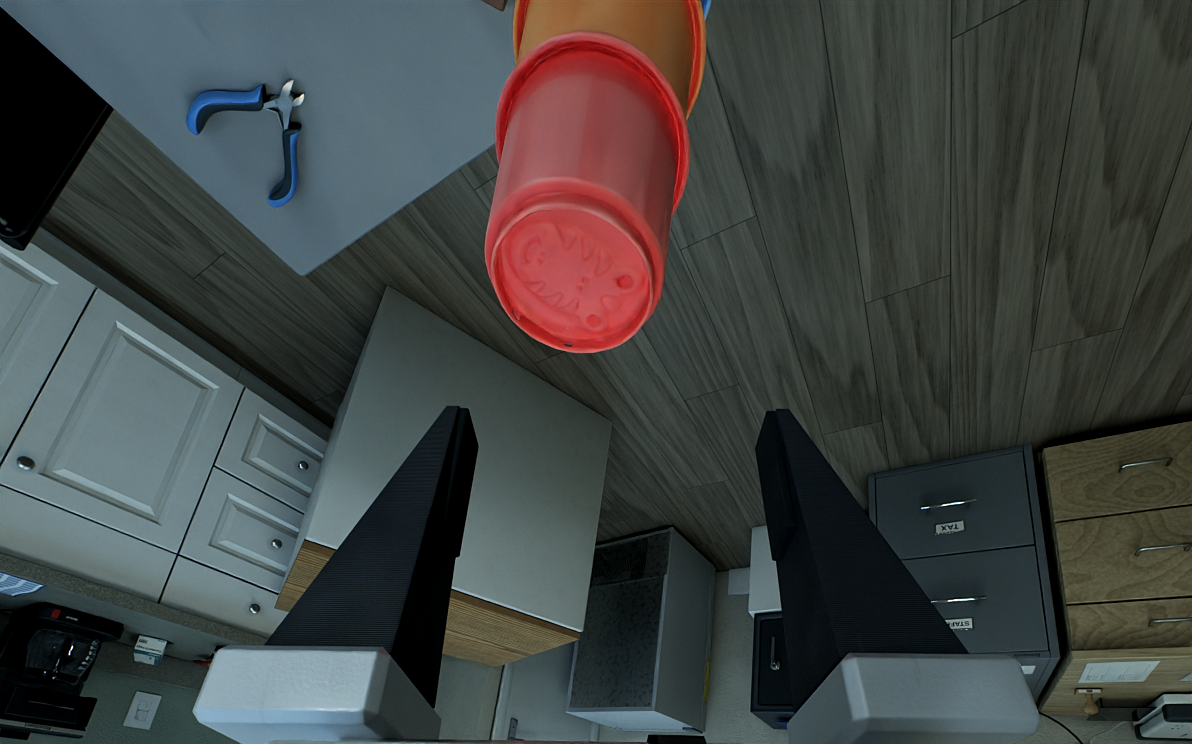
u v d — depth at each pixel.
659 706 2.230
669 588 2.382
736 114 1.027
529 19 0.217
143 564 1.497
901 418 1.697
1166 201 1.075
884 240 1.207
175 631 1.629
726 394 1.691
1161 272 1.200
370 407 1.376
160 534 1.534
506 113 0.216
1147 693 1.614
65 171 0.539
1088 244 1.165
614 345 0.232
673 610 2.394
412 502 0.101
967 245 1.196
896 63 0.934
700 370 1.614
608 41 0.190
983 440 1.743
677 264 1.317
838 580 0.091
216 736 2.163
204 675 2.122
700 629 2.588
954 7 0.864
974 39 0.895
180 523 1.577
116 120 1.167
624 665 2.364
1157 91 0.927
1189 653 1.323
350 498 1.307
